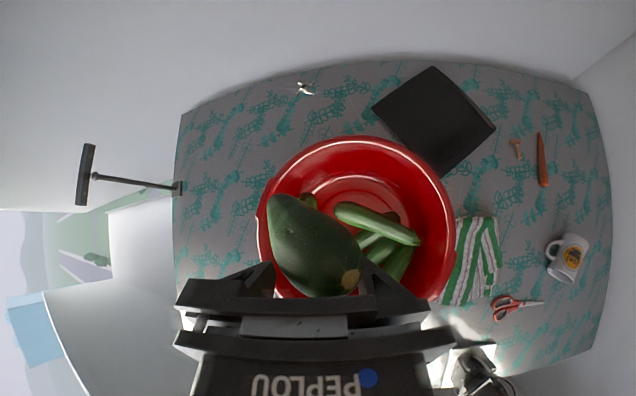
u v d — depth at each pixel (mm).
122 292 2432
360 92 455
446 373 385
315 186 476
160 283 2574
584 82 226
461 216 399
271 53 473
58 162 659
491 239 360
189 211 608
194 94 599
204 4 255
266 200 372
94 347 940
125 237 2912
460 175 397
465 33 323
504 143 357
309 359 51
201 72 494
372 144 323
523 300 344
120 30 220
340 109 471
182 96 590
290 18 349
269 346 54
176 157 632
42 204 1313
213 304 68
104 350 960
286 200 169
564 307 292
